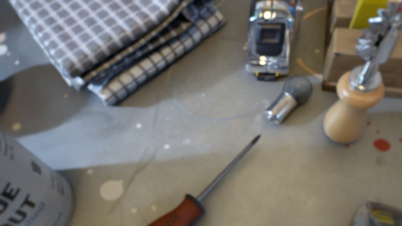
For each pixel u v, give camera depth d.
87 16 0.296
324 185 0.268
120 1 0.301
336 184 0.267
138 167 0.291
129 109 0.319
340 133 0.262
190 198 0.251
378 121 0.289
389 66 0.267
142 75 0.314
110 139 0.306
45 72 0.351
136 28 0.289
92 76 0.289
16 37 0.378
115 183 0.285
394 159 0.272
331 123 0.263
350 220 0.254
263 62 0.302
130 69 0.312
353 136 0.262
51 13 0.299
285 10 0.285
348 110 0.243
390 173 0.268
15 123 0.325
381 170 0.269
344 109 0.245
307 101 0.305
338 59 0.271
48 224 0.250
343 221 0.254
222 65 0.333
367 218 0.210
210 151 0.291
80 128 0.315
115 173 0.290
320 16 0.350
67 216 0.269
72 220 0.275
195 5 0.320
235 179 0.277
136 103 0.322
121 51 0.295
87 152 0.302
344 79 0.233
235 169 0.281
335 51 0.267
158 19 0.294
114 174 0.290
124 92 0.314
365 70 0.214
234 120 0.303
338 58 0.270
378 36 0.185
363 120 0.253
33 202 0.228
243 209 0.265
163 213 0.270
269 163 0.281
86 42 0.283
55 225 0.258
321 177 0.271
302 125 0.294
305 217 0.258
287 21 0.286
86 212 0.277
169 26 0.314
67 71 0.277
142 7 0.299
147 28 0.293
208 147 0.293
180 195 0.275
